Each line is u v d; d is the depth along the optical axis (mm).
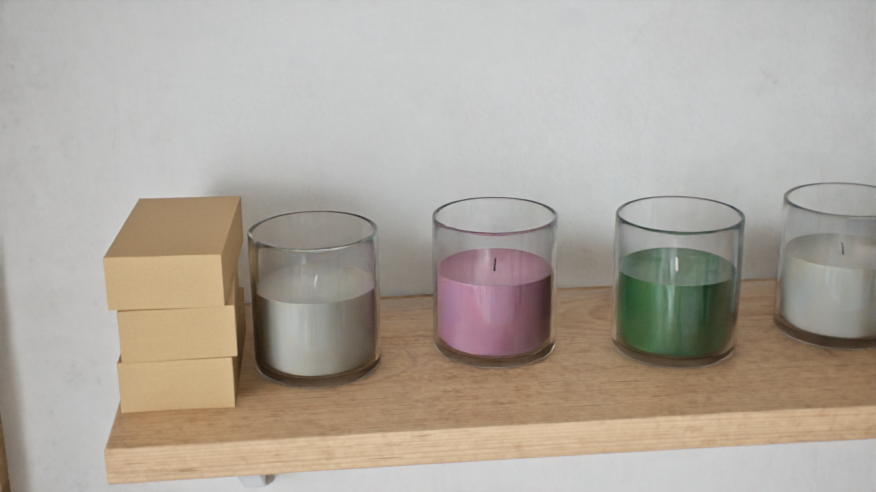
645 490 986
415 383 765
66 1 822
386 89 862
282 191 878
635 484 983
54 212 867
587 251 916
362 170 879
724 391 749
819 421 728
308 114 862
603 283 926
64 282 883
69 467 930
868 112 903
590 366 785
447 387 759
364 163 878
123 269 704
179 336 719
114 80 842
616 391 750
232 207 791
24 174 856
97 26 829
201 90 850
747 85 888
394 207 890
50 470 929
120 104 847
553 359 796
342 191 883
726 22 872
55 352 900
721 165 905
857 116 903
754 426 725
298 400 744
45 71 835
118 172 862
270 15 838
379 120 869
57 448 924
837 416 728
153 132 856
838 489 1003
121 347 717
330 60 852
